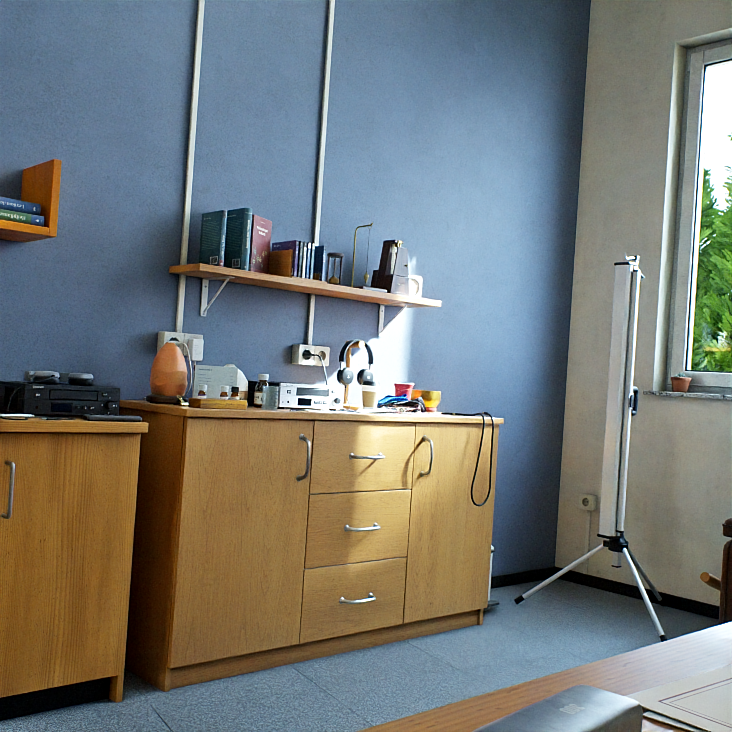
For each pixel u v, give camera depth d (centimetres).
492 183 396.3
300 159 323.6
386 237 353.9
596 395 426.4
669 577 393.5
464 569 330.4
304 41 322.9
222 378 274.3
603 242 428.4
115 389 246.4
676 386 394.8
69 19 263.9
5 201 233.7
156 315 286.6
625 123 423.2
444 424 320.1
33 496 219.9
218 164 300.3
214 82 298.1
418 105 363.3
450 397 382.7
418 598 314.3
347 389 334.1
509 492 412.3
